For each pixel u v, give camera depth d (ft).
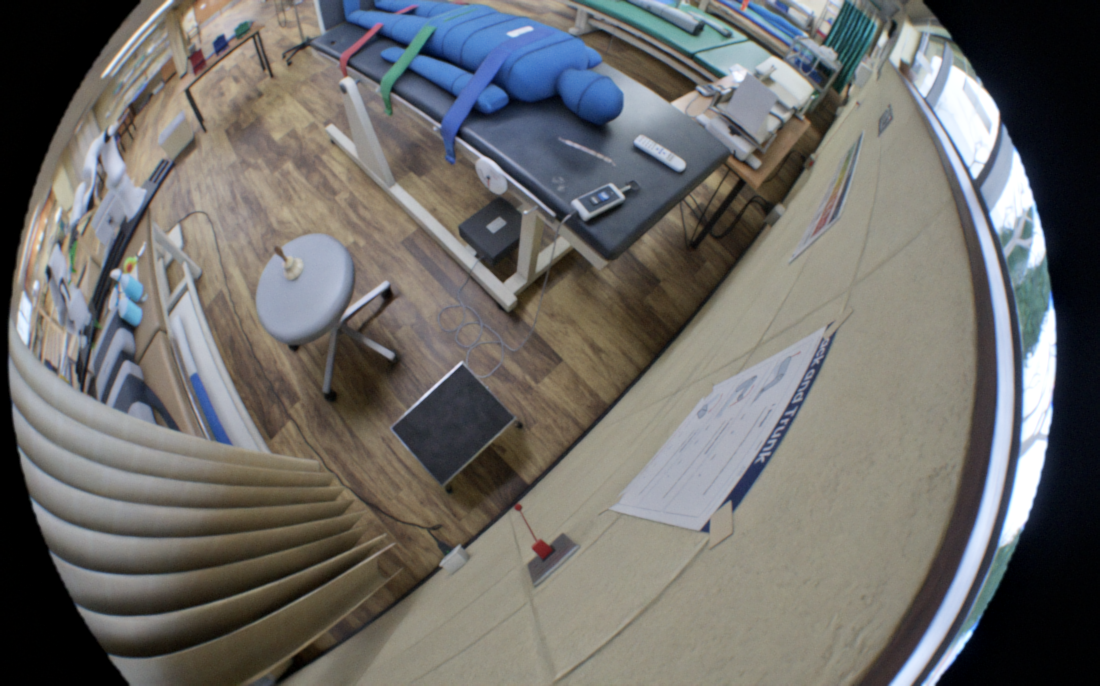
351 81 4.094
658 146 3.618
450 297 5.866
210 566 1.259
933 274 0.442
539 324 5.845
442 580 3.440
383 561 4.731
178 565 0.934
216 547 1.263
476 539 4.645
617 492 1.663
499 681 0.745
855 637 0.176
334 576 2.703
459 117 3.531
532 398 5.542
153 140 7.100
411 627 2.206
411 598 3.825
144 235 3.196
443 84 3.581
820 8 8.012
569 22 8.615
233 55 8.572
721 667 0.338
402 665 1.389
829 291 1.128
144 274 3.030
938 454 0.242
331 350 5.086
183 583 0.793
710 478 0.970
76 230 1.082
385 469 5.113
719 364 1.972
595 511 1.680
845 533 0.356
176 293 5.259
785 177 7.366
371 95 7.136
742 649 0.342
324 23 4.139
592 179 3.480
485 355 5.663
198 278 5.634
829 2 6.806
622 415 3.782
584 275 6.118
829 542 0.377
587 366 5.722
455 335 5.712
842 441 0.534
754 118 3.831
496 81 3.481
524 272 5.468
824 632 0.236
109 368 2.264
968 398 0.210
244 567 1.347
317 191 6.293
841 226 1.453
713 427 1.288
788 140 4.778
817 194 2.877
